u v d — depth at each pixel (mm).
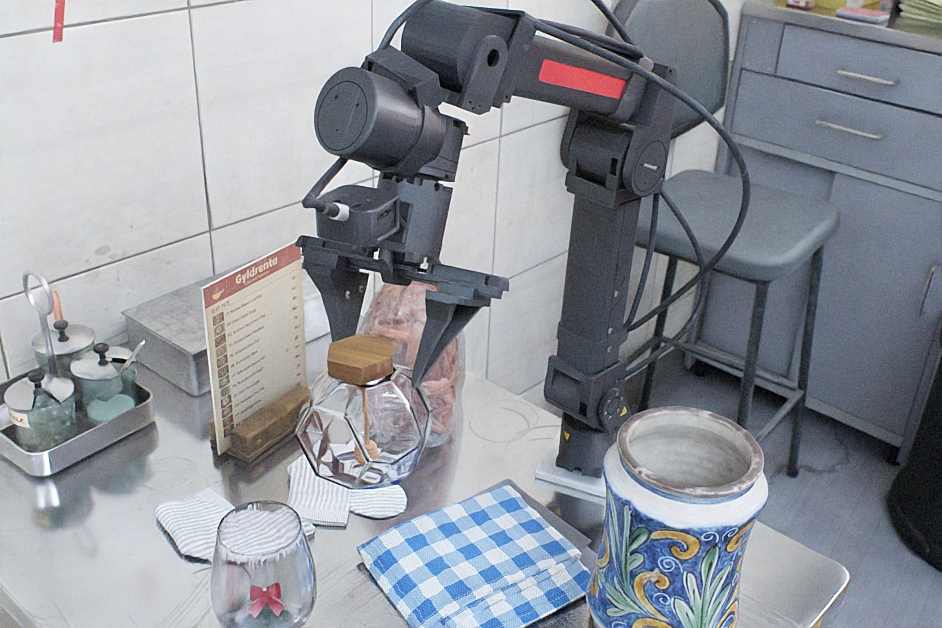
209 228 1388
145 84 1235
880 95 2115
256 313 1097
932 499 2080
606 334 1009
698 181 2108
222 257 1421
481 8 757
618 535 822
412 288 1182
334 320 768
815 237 1898
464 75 716
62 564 968
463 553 973
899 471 2398
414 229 733
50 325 1257
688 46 2036
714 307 2622
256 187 1421
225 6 1278
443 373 1132
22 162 1155
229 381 1091
